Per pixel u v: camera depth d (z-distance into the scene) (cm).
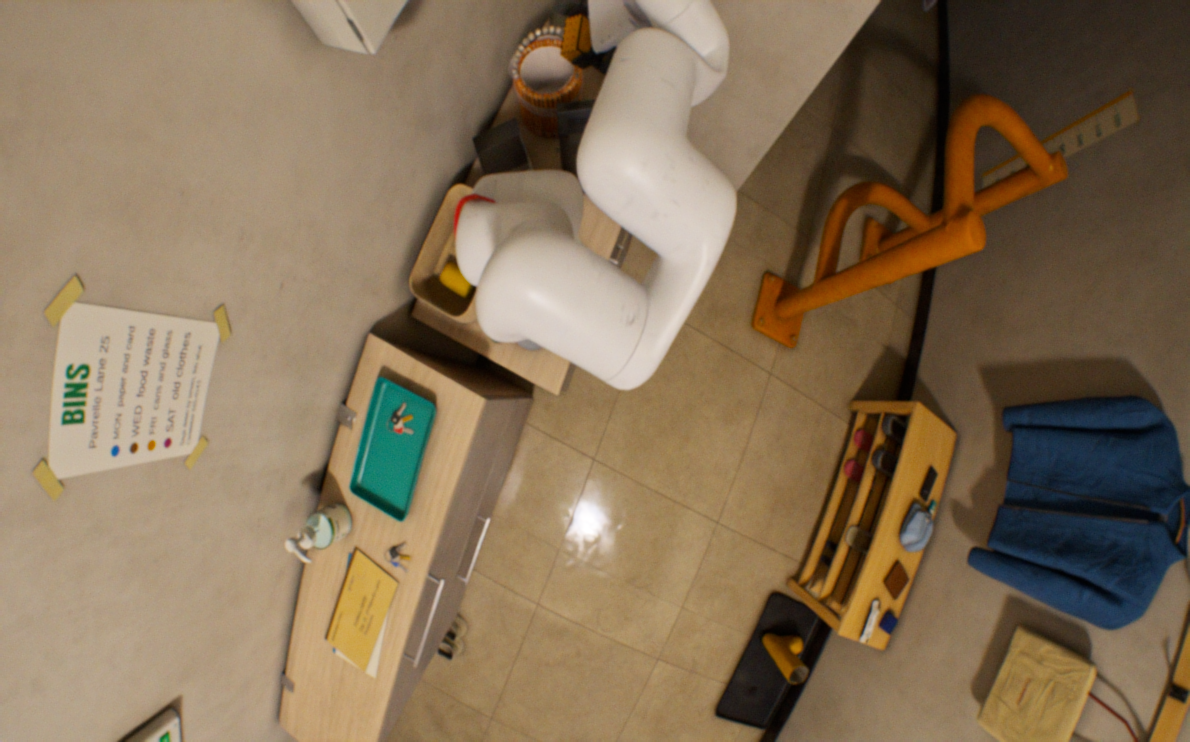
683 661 166.5
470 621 167.6
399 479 71.3
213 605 45.4
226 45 24.0
